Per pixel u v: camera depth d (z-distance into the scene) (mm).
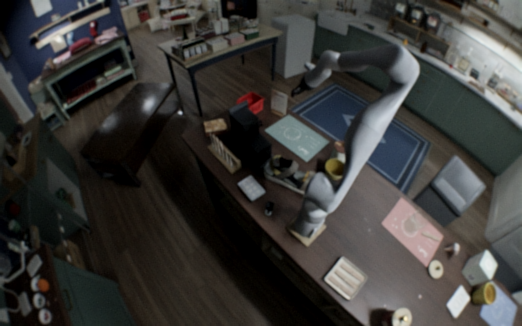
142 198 1944
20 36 1765
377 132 514
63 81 2802
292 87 3089
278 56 3050
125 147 1771
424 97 2500
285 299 1428
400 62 441
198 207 1908
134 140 1841
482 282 614
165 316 1302
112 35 2659
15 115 2085
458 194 1161
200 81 3207
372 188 978
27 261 664
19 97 1824
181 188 2029
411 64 448
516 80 1564
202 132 1204
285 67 3061
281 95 1194
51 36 2166
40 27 1963
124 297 1351
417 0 2191
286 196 958
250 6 4586
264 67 3464
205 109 2767
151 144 2169
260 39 2434
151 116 2052
